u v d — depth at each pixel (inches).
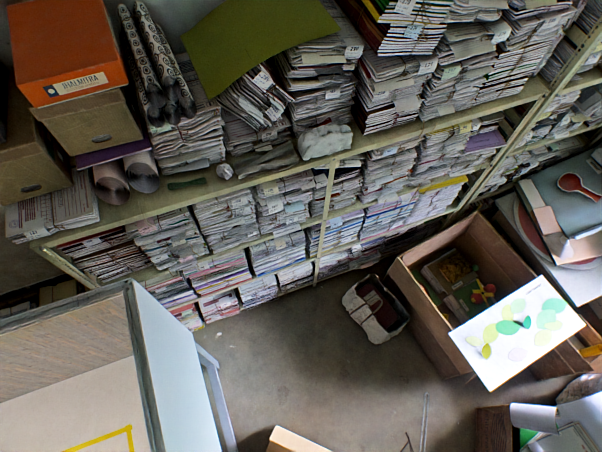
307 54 46.34
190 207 62.73
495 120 73.61
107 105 43.34
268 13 47.88
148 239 59.74
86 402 68.31
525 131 75.61
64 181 51.22
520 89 64.65
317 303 110.41
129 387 69.59
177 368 53.86
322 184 67.38
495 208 115.57
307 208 71.46
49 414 67.30
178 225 60.89
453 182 86.07
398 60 51.11
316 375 101.37
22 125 45.27
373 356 103.90
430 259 116.91
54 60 39.08
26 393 68.59
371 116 57.21
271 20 47.26
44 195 51.92
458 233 102.93
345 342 105.47
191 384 59.27
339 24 49.84
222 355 103.24
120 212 53.21
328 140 55.73
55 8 42.96
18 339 49.35
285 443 81.10
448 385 100.87
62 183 51.38
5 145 43.86
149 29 44.53
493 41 51.75
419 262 114.78
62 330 51.85
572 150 96.49
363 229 90.05
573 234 89.02
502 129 82.39
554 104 71.46
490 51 54.50
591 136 103.77
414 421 96.77
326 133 55.41
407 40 47.03
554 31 55.59
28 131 44.87
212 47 48.86
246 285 96.08
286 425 95.78
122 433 66.18
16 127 45.11
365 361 103.26
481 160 80.75
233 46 47.29
